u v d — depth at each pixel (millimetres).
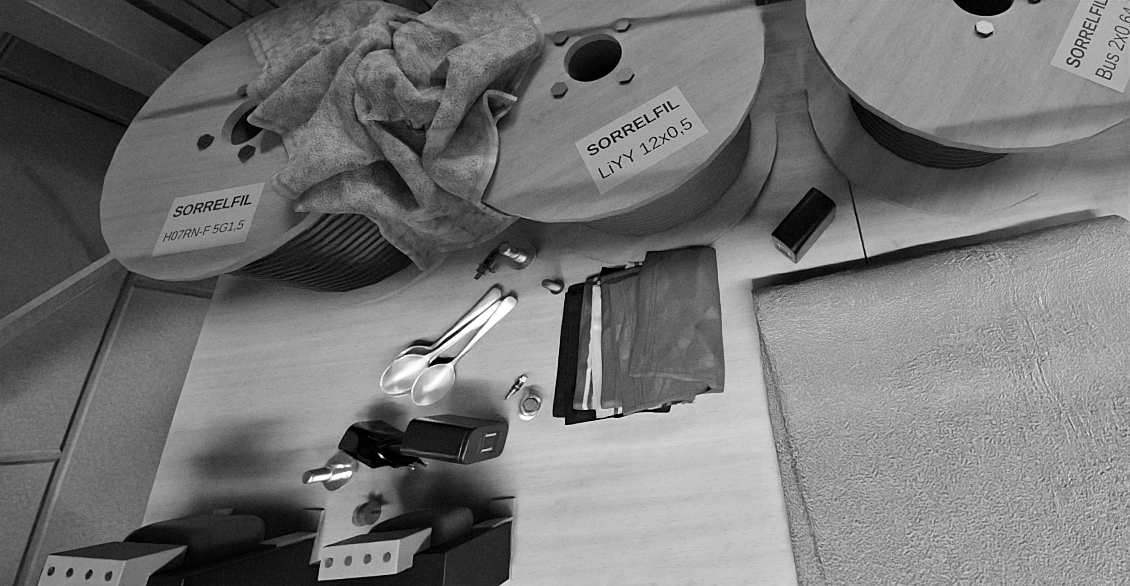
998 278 449
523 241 531
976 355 441
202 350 530
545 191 377
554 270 529
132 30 517
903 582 374
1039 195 510
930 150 483
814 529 396
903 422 425
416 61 418
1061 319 446
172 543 358
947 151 478
